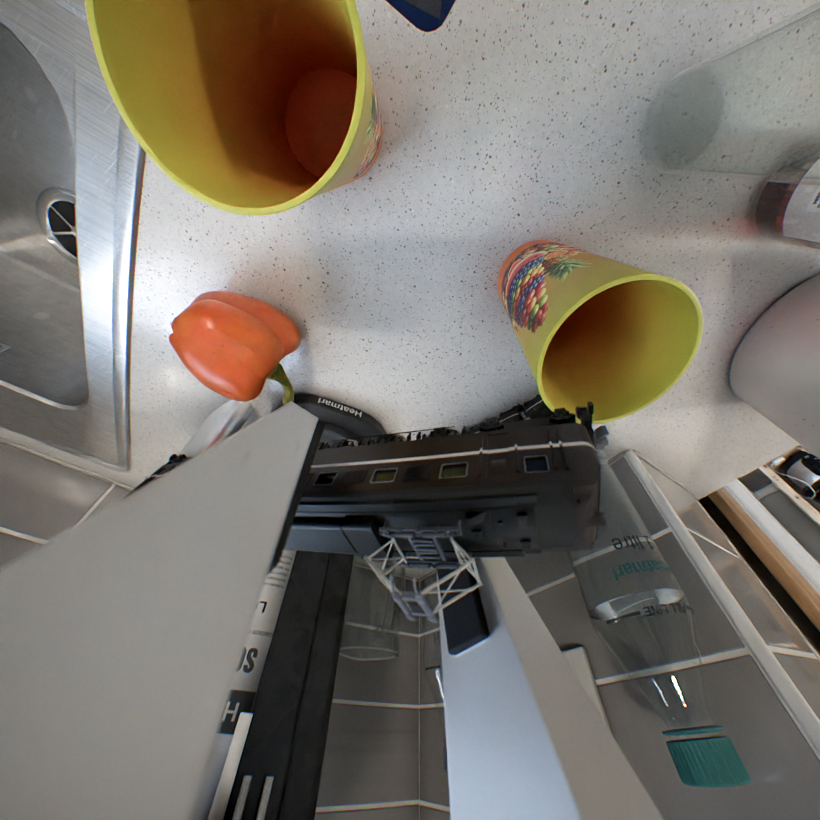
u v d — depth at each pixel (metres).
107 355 0.271
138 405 0.314
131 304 0.240
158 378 0.291
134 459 0.374
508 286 0.198
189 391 0.301
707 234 0.205
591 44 0.146
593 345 0.195
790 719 0.161
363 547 0.054
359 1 0.137
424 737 0.391
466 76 0.157
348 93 0.160
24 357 0.321
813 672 0.212
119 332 0.254
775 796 0.151
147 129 0.084
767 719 0.169
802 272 0.219
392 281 0.235
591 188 0.191
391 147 0.180
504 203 0.200
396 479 0.053
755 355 0.244
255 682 0.225
